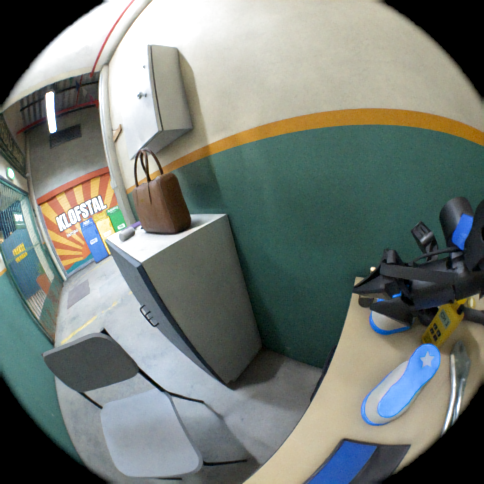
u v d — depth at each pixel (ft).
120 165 3.812
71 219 9.651
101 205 11.863
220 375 2.325
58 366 0.703
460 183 0.482
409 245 1.009
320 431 0.416
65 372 0.744
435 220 0.771
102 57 1.647
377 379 0.554
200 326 1.950
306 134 1.176
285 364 2.851
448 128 0.369
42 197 6.791
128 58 1.687
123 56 1.716
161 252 1.506
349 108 0.863
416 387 0.265
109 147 3.519
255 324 2.986
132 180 3.605
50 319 3.909
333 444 0.312
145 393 1.375
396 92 0.544
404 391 0.296
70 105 5.709
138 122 1.629
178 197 1.776
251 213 1.914
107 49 1.427
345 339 0.896
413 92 0.438
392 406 0.276
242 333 2.686
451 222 0.316
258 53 0.926
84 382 0.871
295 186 1.467
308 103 1.023
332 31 0.463
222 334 2.287
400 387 0.327
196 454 0.679
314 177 1.323
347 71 0.679
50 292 5.380
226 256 2.216
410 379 0.322
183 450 0.707
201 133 1.778
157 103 1.374
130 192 4.004
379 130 0.811
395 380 0.394
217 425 1.809
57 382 1.642
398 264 0.446
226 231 2.172
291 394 2.216
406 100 0.527
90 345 0.993
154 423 0.986
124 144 3.166
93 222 11.195
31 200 5.832
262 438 1.491
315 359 2.495
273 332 2.820
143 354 3.448
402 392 0.300
